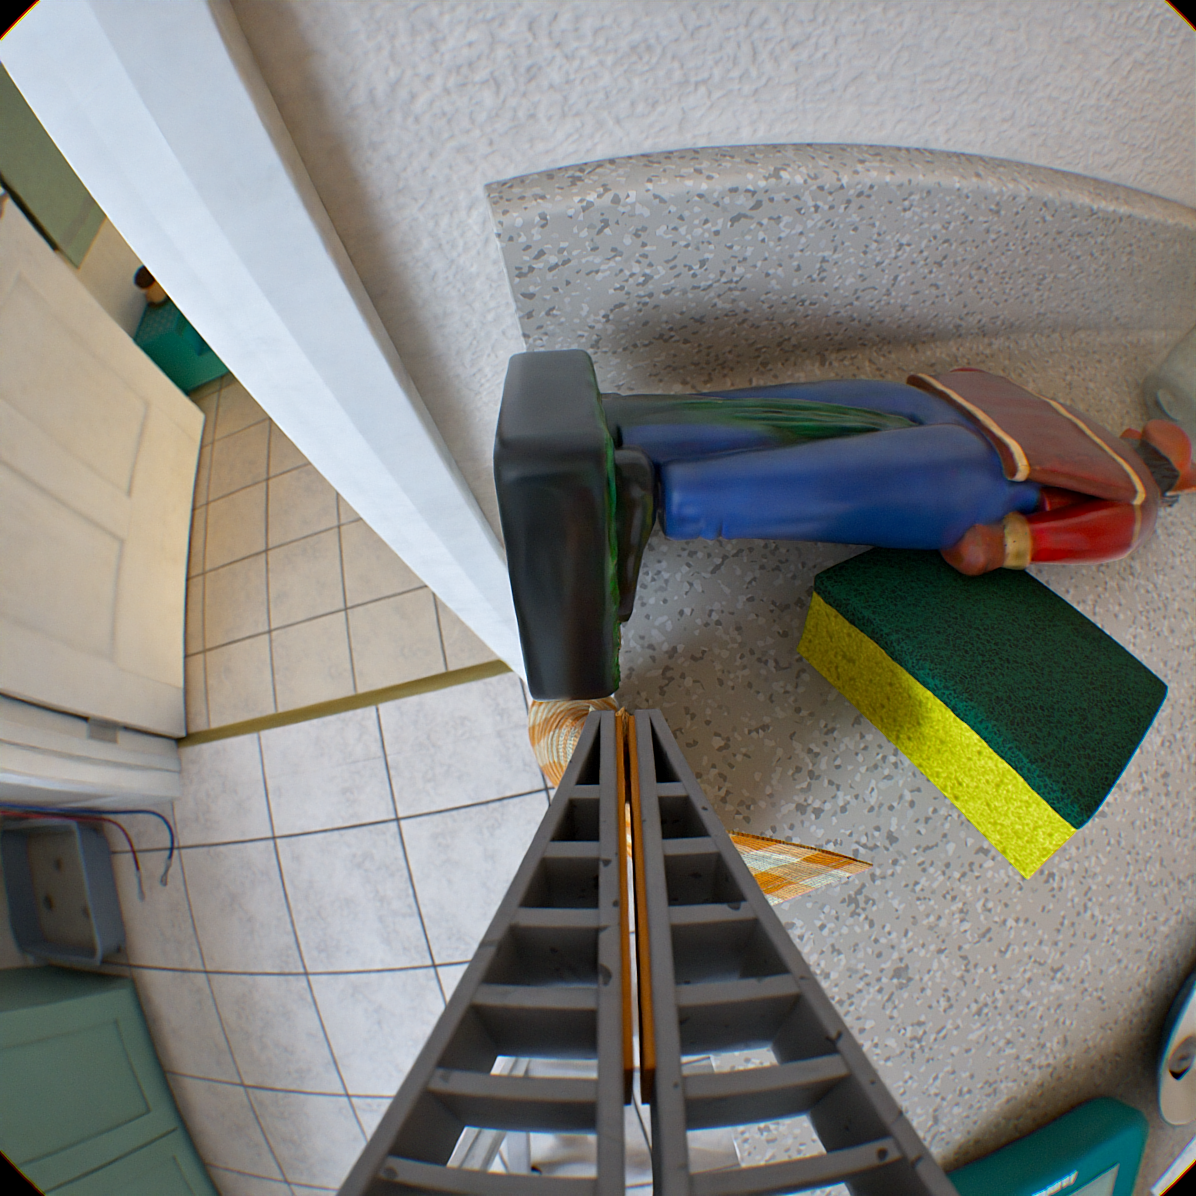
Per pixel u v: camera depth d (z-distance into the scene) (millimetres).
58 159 711
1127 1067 122
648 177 142
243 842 1048
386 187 138
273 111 98
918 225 163
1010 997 148
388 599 1197
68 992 696
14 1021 480
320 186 130
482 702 1118
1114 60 90
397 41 95
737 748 189
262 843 1044
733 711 193
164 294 1227
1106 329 233
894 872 171
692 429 142
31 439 728
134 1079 695
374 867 1024
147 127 79
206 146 93
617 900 60
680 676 198
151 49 60
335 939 976
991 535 145
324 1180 764
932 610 146
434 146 130
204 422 1415
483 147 135
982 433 150
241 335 160
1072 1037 136
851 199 150
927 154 148
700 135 144
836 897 170
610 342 200
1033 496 147
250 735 1121
